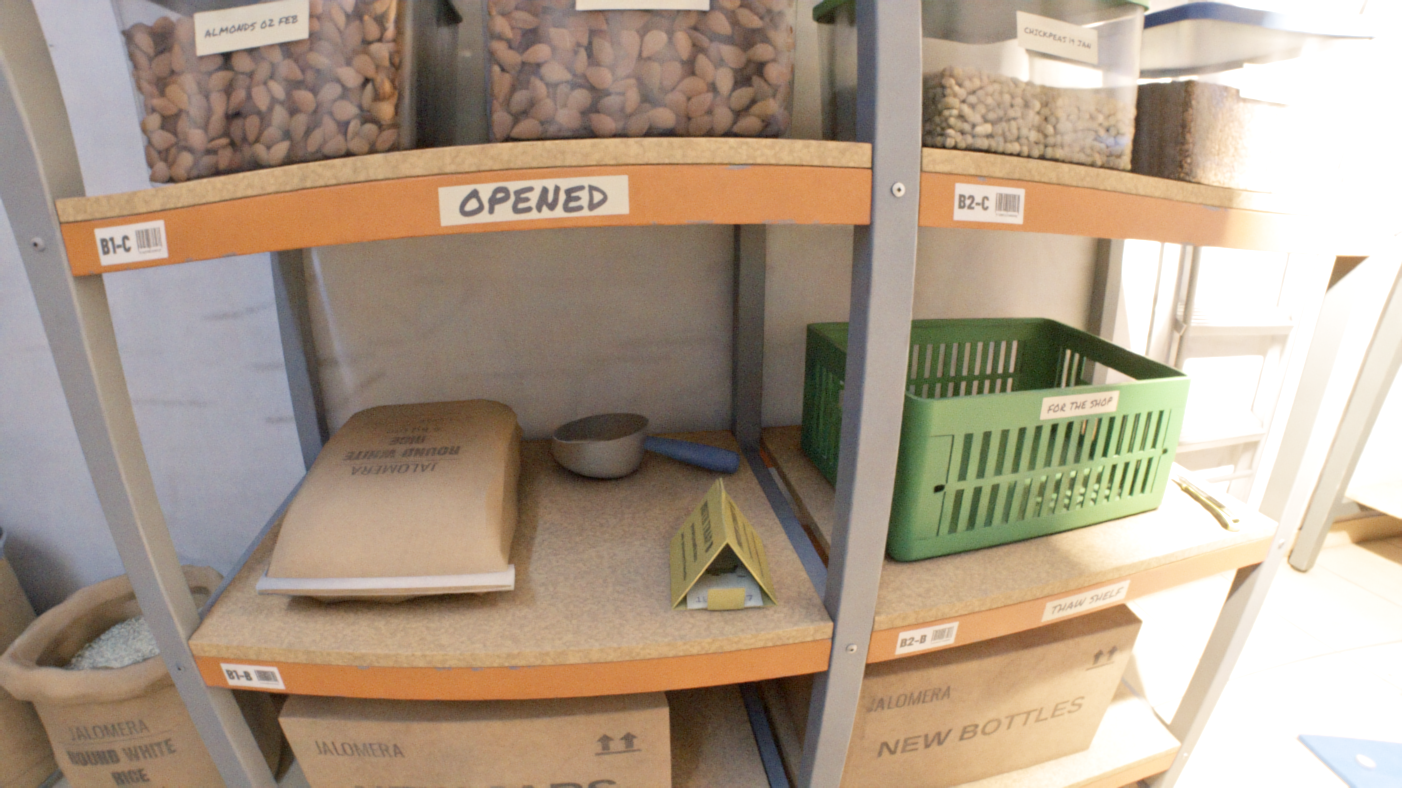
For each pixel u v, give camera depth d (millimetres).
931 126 487
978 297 963
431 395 896
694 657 531
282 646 481
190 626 477
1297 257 994
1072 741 748
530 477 810
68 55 665
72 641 725
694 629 538
